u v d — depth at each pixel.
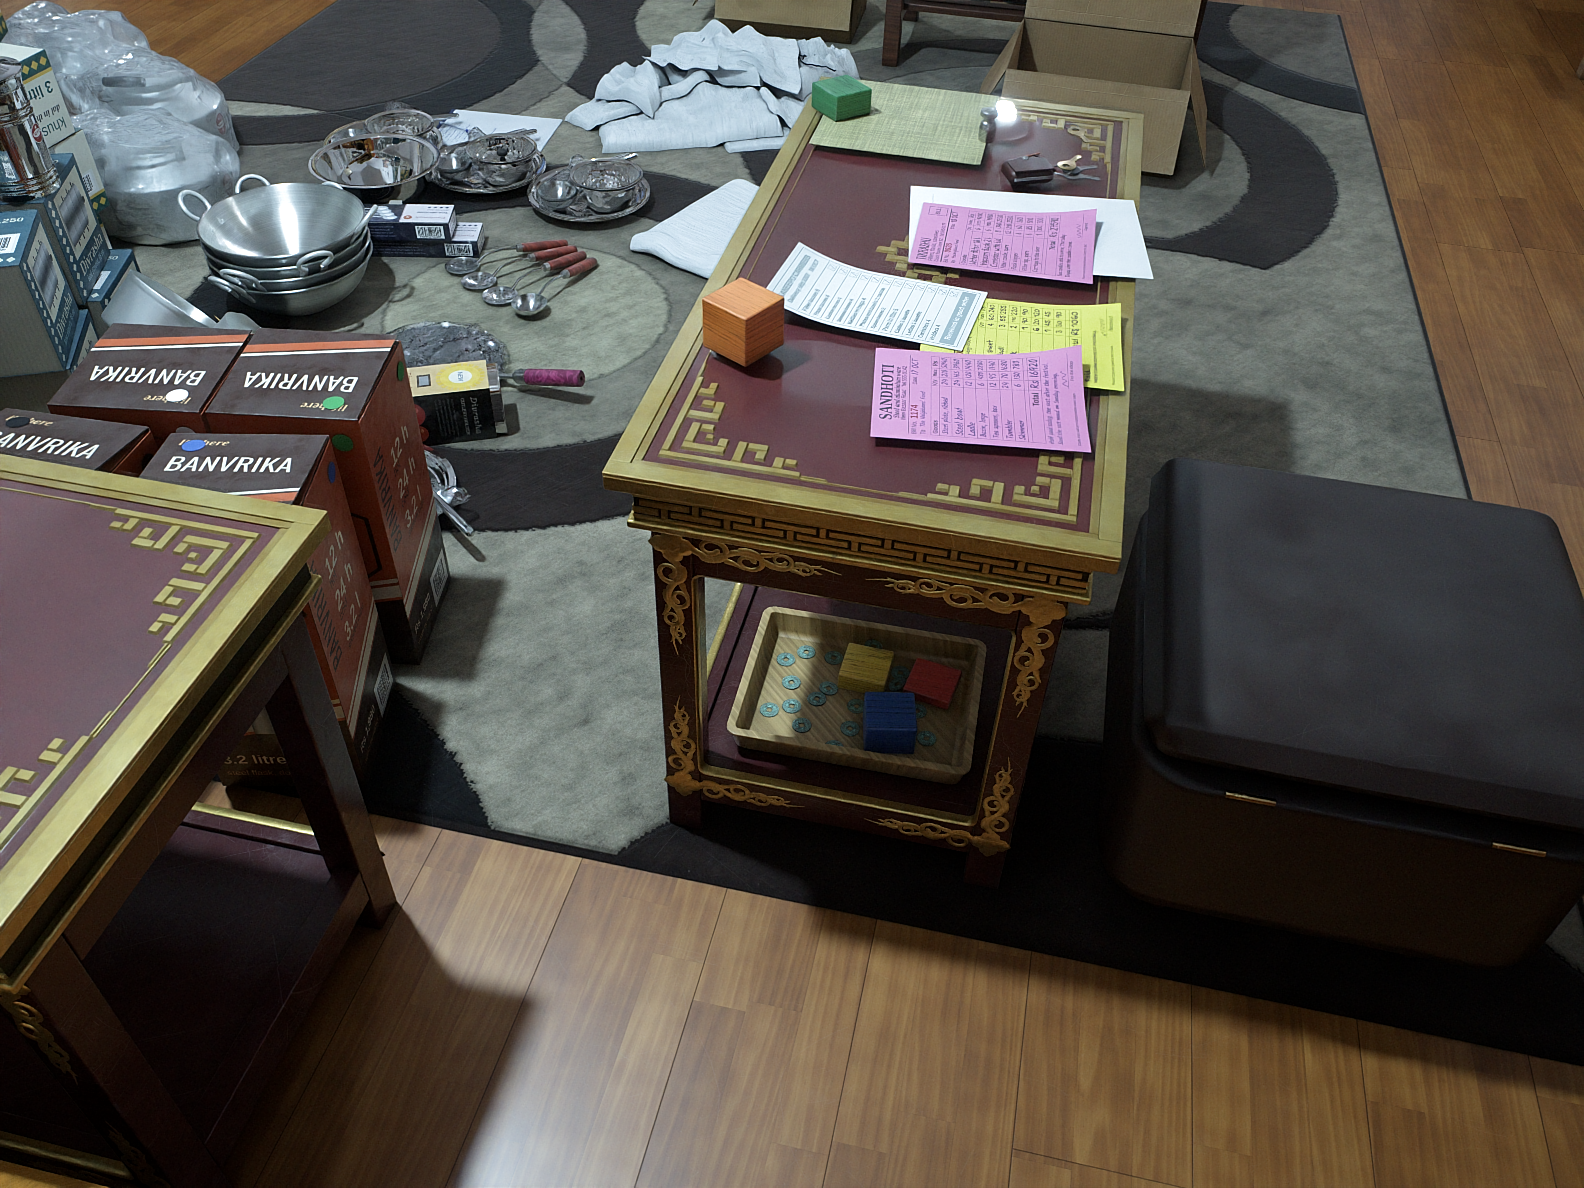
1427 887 1.325
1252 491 1.531
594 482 2.172
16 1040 1.295
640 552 2.044
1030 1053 1.447
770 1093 1.402
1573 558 2.122
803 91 3.301
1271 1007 1.499
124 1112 1.079
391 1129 1.359
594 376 2.409
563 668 1.851
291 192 2.555
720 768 1.572
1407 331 2.629
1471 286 2.794
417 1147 1.346
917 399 1.323
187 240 2.725
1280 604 1.383
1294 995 1.505
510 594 1.962
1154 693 1.316
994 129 1.788
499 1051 1.427
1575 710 1.283
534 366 2.427
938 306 1.462
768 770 1.574
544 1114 1.377
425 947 1.520
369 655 1.689
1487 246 2.936
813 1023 1.465
